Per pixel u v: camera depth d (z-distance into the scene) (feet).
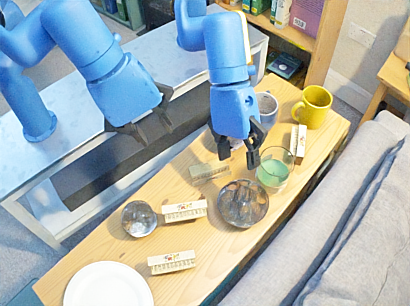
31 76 6.504
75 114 3.223
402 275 1.823
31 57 1.447
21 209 3.019
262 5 4.946
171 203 2.511
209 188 2.575
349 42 4.962
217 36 1.890
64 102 3.326
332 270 1.723
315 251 2.047
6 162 2.917
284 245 2.097
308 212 2.223
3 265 4.199
